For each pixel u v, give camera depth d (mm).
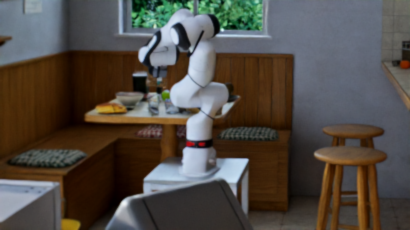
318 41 5203
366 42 5183
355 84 5216
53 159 4059
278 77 5225
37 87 4696
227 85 4574
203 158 3411
